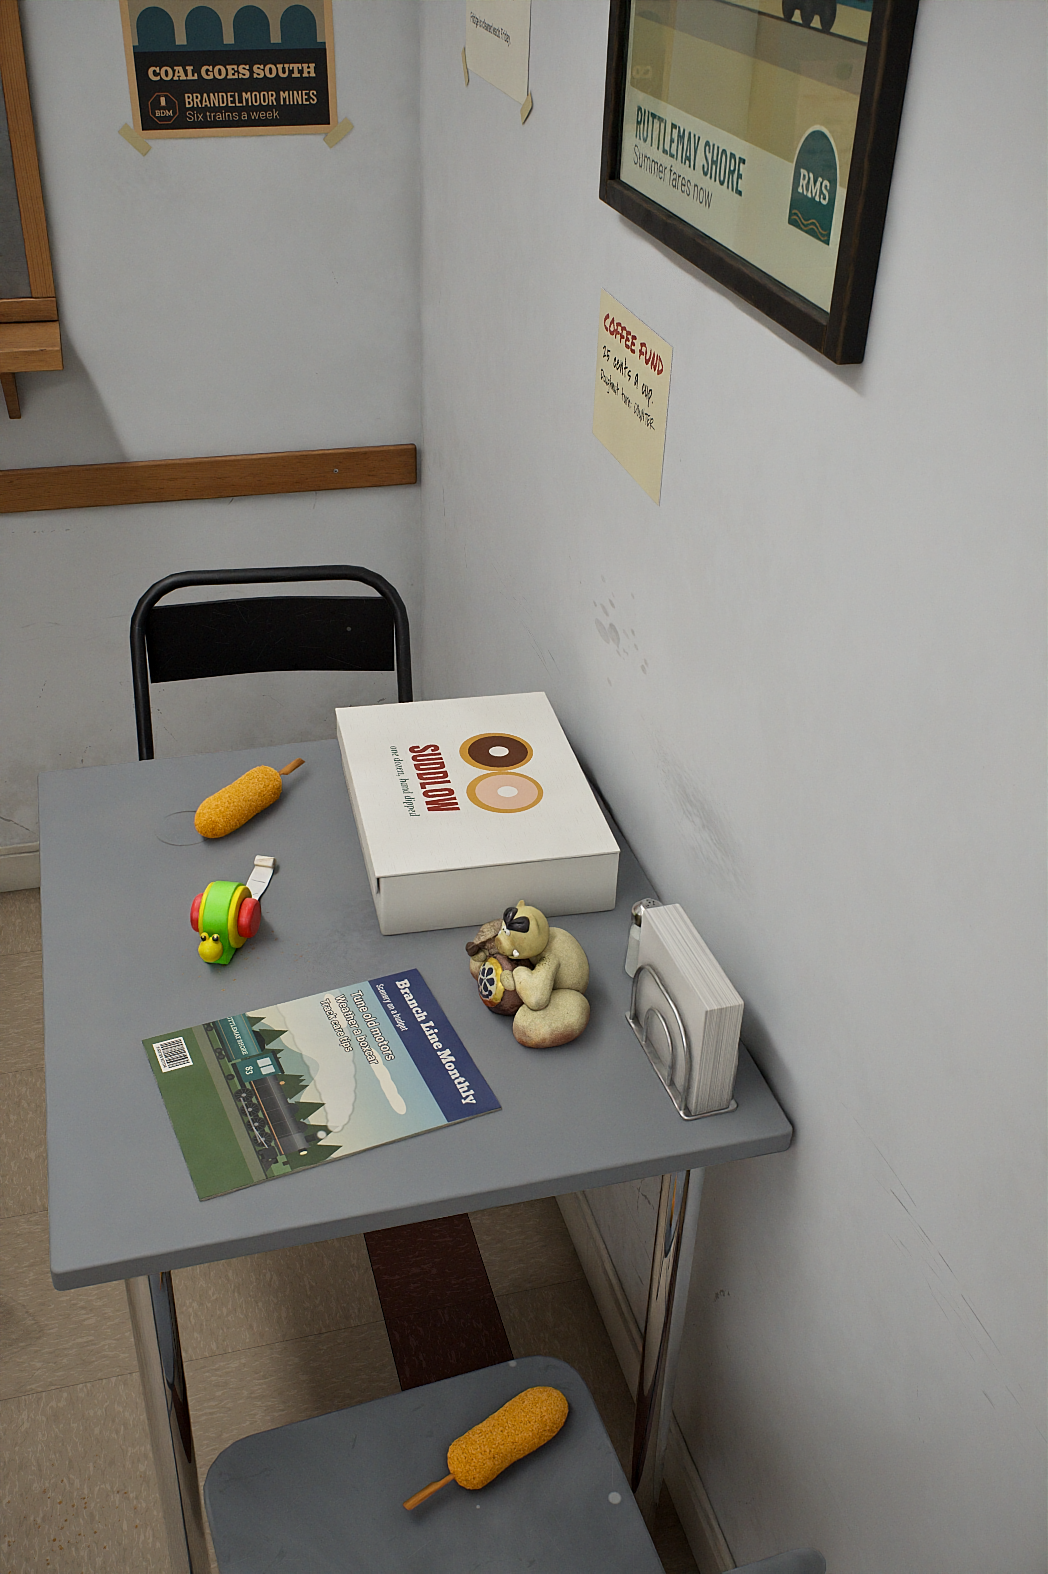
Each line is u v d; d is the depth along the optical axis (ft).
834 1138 4.255
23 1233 7.068
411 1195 4.188
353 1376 6.487
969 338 3.138
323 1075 4.553
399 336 8.156
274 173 7.551
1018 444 3.016
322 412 8.261
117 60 7.101
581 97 5.254
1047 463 2.931
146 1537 5.855
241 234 7.660
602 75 5.029
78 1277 3.961
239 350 7.963
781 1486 4.984
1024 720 3.110
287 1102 4.453
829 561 3.866
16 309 7.488
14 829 9.094
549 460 6.141
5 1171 7.381
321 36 7.279
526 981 4.645
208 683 8.935
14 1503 5.953
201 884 5.353
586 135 5.251
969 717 3.312
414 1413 4.670
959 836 3.412
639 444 5.095
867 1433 4.277
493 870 5.097
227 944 4.959
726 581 4.527
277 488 8.364
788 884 4.353
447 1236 7.140
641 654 5.341
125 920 5.167
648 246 4.813
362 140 7.582
